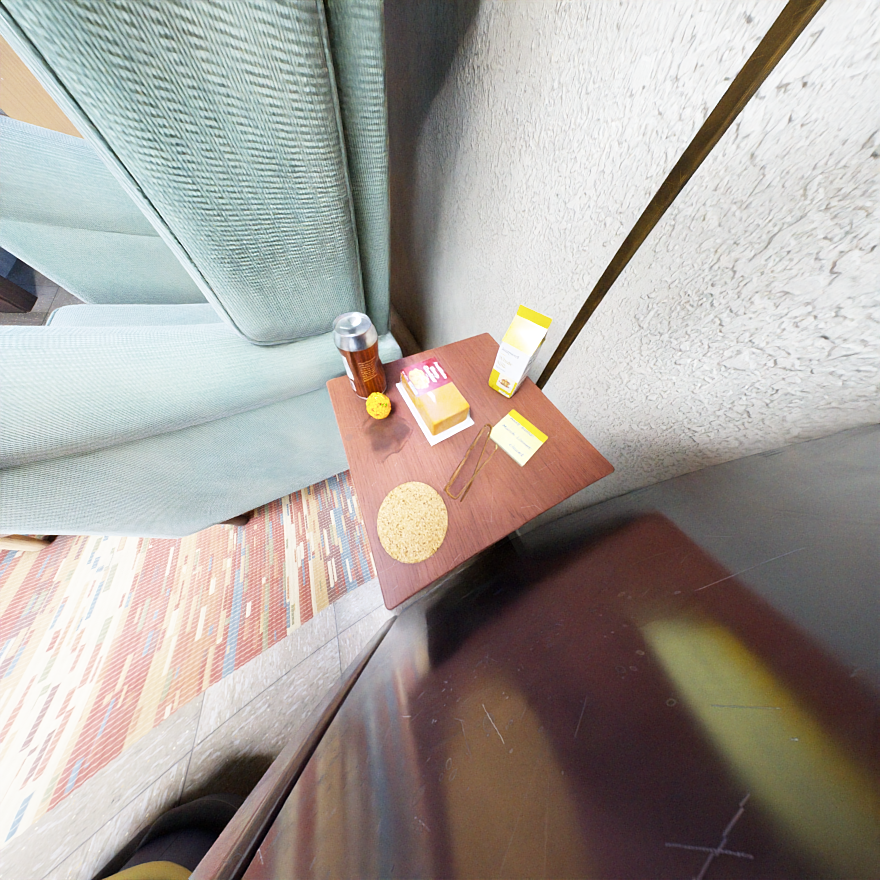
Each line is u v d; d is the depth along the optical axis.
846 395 0.217
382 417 0.356
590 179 0.300
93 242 0.667
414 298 0.944
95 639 0.695
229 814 0.501
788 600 0.066
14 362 0.322
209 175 0.253
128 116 0.228
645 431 0.319
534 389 0.422
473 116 0.432
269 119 0.252
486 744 0.066
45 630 0.711
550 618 0.102
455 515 0.296
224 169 0.255
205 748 0.601
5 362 0.321
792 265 0.216
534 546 0.314
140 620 0.706
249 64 0.237
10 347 0.325
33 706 0.653
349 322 0.308
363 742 0.112
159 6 0.216
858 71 0.196
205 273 0.292
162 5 0.216
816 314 0.215
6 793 0.605
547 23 0.319
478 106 0.420
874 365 0.208
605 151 0.285
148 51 0.220
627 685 0.059
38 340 0.332
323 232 0.315
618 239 0.288
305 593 0.723
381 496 0.305
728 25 0.225
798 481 0.132
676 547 0.109
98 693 0.651
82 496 0.449
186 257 0.282
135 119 0.229
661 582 0.089
